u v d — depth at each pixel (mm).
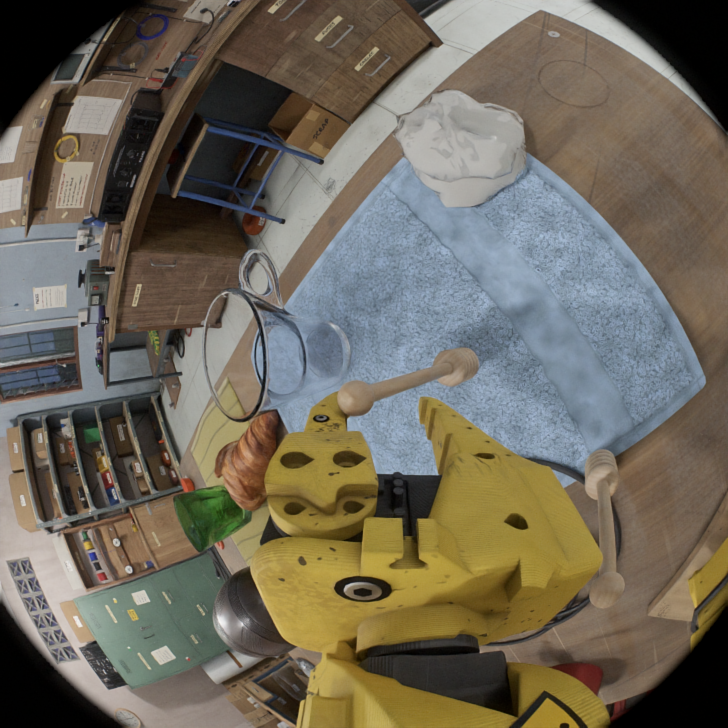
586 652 127
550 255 145
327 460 57
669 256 101
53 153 657
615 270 123
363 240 221
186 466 553
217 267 1503
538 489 59
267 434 299
